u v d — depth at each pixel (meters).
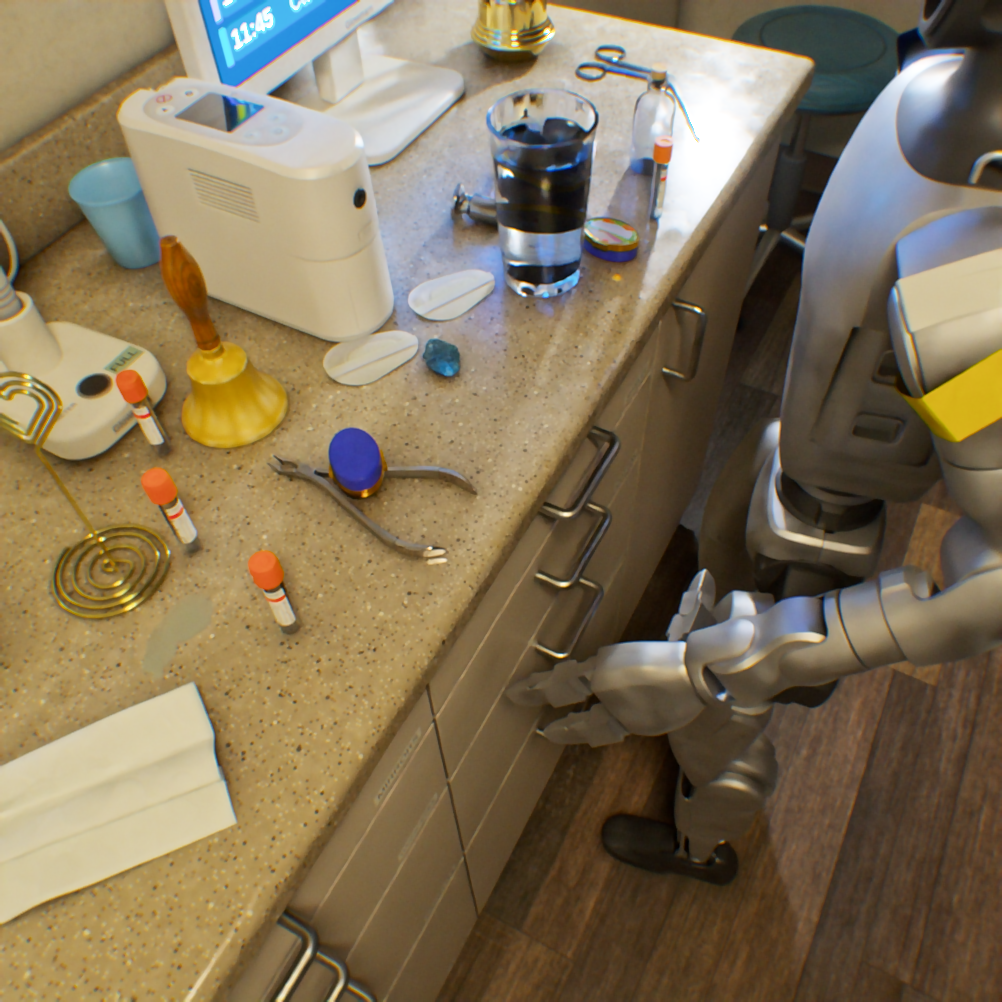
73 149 0.826
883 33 1.793
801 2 2.095
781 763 1.436
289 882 0.491
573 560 0.935
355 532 0.624
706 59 1.031
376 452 0.632
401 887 0.790
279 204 0.654
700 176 0.883
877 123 0.571
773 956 1.262
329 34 0.869
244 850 0.491
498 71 1.026
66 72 0.814
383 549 0.614
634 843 1.336
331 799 0.511
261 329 0.760
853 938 1.272
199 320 0.621
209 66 0.750
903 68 0.624
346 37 0.933
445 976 1.150
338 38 0.884
